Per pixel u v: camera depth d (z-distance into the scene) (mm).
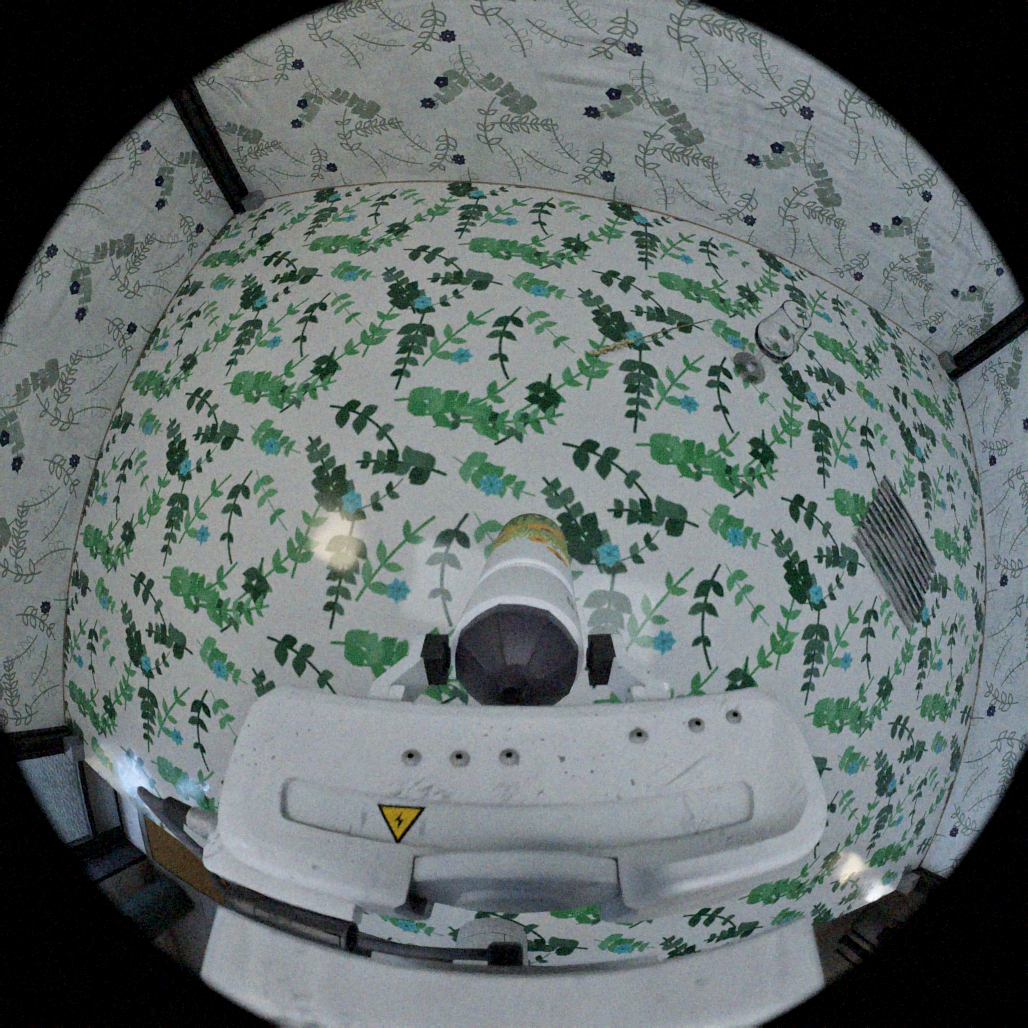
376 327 513
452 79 358
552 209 574
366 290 528
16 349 211
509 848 87
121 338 447
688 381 504
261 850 73
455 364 500
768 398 504
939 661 425
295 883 70
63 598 404
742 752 106
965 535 473
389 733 118
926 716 405
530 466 474
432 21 237
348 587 442
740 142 372
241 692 411
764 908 347
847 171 319
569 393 494
